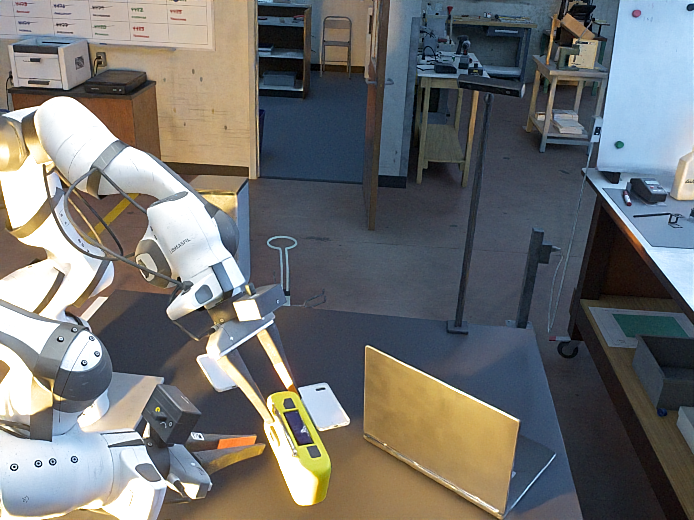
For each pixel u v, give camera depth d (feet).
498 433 4.110
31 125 3.842
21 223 4.342
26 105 15.748
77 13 16.475
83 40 16.211
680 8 8.742
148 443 2.723
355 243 14.581
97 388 2.433
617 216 8.254
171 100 17.306
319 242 14.549
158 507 2.507
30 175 4.262
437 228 15.525
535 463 4.800
